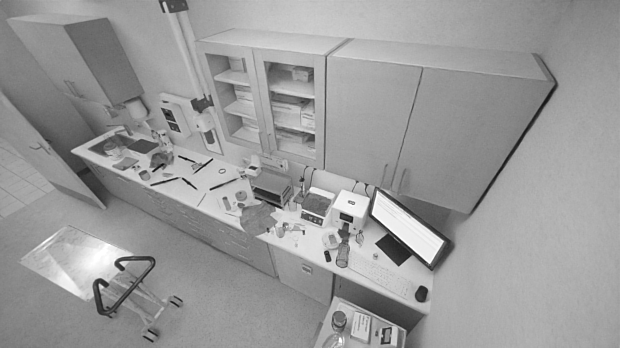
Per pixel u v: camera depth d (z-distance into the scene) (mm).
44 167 3036
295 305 2272
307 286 2136
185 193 2206
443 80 879
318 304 2273
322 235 1766
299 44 1172
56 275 1622
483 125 910
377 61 953
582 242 489
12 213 3239
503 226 839
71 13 2170
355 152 1262
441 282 1360
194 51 1679
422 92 936
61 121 3389
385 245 1736
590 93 600
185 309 2274
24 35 2126
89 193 3017
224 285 2432
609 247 428
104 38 2008
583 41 697
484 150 964
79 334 2144
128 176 2411
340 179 1910
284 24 1355
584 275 462
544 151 726
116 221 3085
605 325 395
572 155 597
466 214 1283
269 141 1515
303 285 2165
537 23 914
